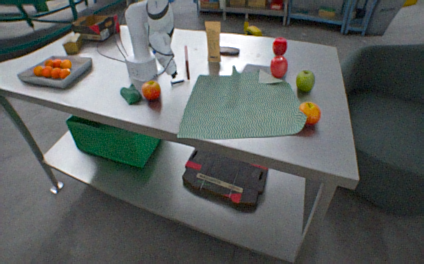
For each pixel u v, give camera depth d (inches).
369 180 54.45
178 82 40.50
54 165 61.85
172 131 31.52
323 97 35.35
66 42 54.56
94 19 65.99
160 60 37.32
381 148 51.62
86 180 57.58
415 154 49.59
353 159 26.01
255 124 31.46
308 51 47.77
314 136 29.22
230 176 54.55
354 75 66.77
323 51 47.62
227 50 48.74
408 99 65.38
